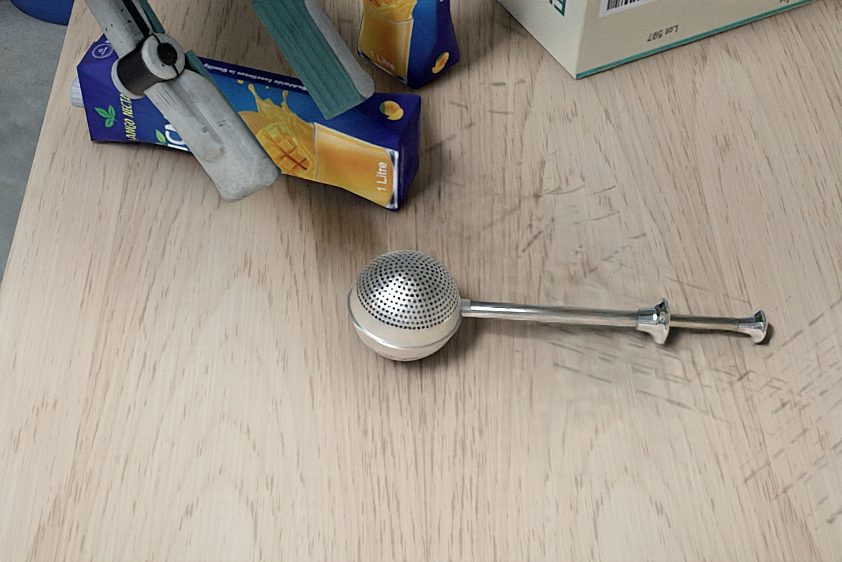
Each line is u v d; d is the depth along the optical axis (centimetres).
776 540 53.0
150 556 51.7
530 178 67.1
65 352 58.6
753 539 53.0
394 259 56.5
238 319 60.2
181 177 66.5
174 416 56.4
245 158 52.0
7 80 212.1
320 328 59.9
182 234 63.8
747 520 53.6
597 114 70.7
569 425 56.6
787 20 76.9
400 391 57.6
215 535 52.5
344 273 62.3
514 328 60.3
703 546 52.7
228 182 53.0
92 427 55.9
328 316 60.4
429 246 63.7
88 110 66.2
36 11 221.0
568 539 52.8
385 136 61.6
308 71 57.5
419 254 57.1
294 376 58.0
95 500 53.4
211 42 74.1
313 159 63.5
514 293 61.7
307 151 63.2
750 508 54.0
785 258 63.7
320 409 56.8
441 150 68.4
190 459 54.9
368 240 63.8
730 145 69.3
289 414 56.6
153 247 63.1
